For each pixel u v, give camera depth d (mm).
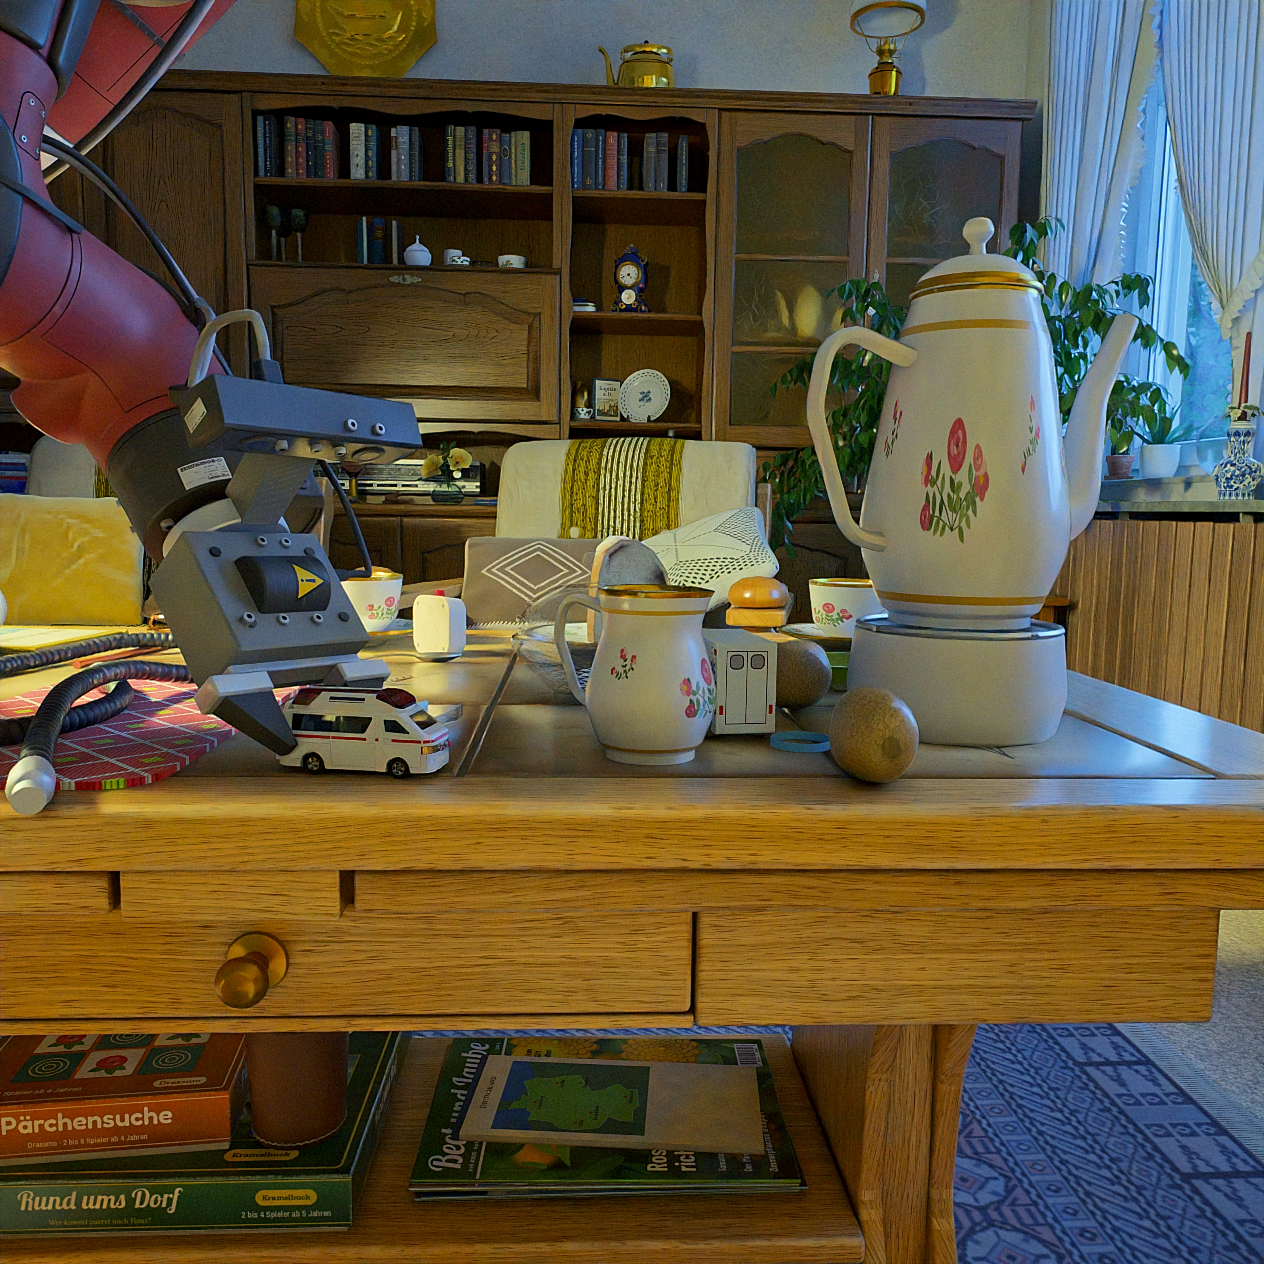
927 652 628
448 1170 787
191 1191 738
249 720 523
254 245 3751
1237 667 2353
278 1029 546
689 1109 861
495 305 3820
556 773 551
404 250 4146
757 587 1833
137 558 2318
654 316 3859
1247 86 2703
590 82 4118
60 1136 748
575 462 2509
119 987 537
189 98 3681
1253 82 2672
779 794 515
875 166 3820
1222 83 2795
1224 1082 1345
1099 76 3398
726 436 3908
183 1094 758
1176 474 3461
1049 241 3770
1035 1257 1012
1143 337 2745
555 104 3744
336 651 579
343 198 3904
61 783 503
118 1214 737
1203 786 543
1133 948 564
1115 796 521
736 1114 855
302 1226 745
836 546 3815
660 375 4015
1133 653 2802
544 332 3832
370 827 485
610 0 4086
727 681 620
